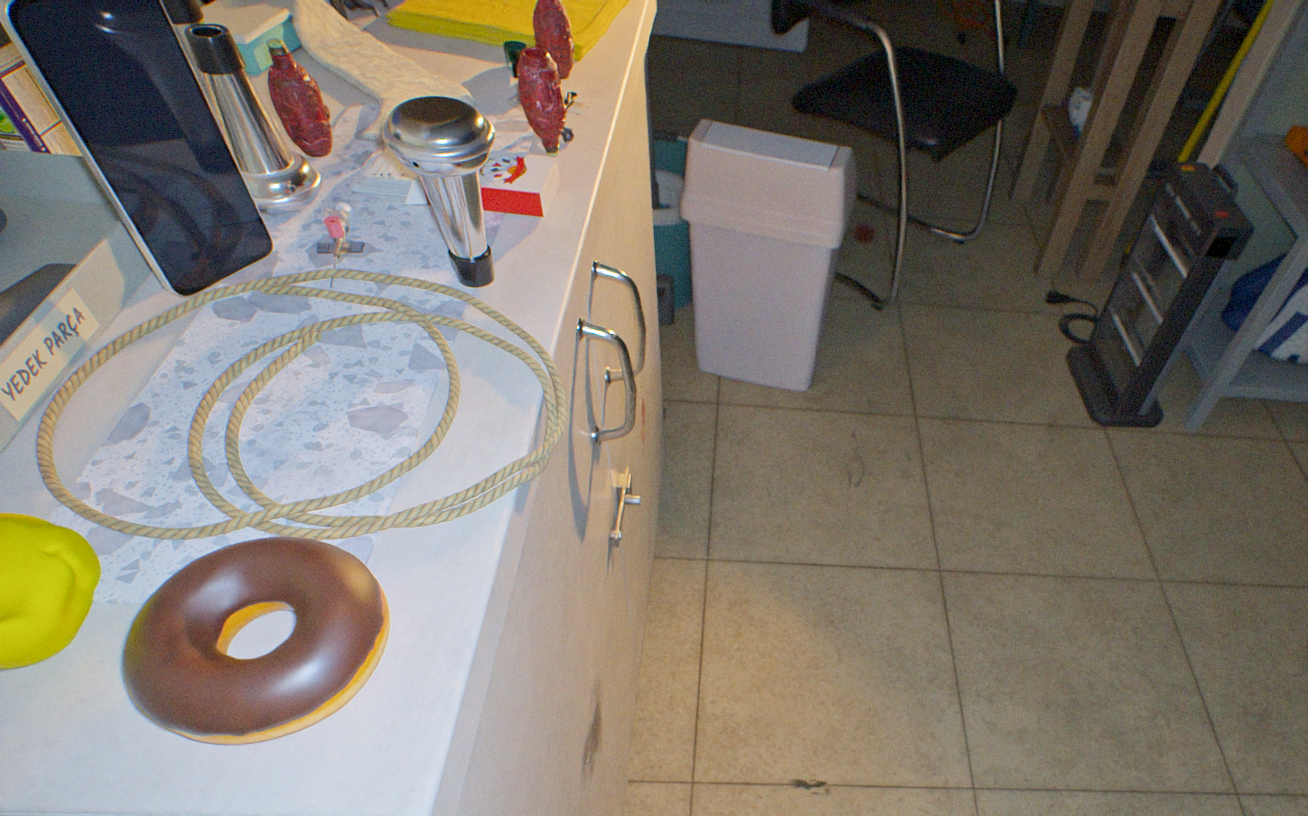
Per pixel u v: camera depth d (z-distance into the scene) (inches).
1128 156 81.27
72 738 13.45
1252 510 72.02
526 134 27.21
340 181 24.29
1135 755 55.73
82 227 21.64
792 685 56.31
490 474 17.95
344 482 17.22
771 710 54.95
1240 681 60.46
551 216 24.54
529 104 24.93
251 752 13.61
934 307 86.21
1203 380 75.13
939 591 62.74
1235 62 73.62
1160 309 72.07
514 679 21.19
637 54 33.48
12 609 13.09
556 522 25.41
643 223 43.69
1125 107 124.36
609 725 38.86
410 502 17.24
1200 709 58.58
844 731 54.55
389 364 19.61
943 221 97.48
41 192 22.12
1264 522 71.23
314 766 13.58
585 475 29.96
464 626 15.52
